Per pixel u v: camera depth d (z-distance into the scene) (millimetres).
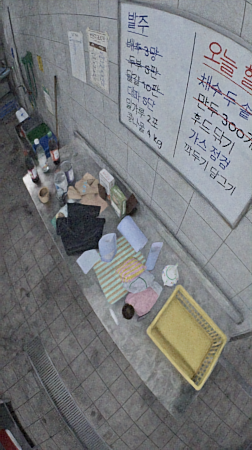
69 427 1197
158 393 780
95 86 1121
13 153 2989
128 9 620
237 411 1125
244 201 624
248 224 656
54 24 1115
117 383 1442
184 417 1224
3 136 3281
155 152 946
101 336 1665
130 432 1191
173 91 681
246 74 412
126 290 1069
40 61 1662
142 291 1009
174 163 877
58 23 1071
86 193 1401
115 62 870
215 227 836
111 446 1113
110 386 1428
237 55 405
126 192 1373
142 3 551
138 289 971
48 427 1169
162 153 915
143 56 706
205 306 998
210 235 890
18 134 3030
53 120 2186
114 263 1152
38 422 1180
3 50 3115
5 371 1401
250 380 1274
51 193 1428
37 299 1824
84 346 1613
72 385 1419
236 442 892
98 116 1272
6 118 3603
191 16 448
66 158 1617
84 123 1507
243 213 643
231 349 1501
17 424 1115
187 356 863
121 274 1063
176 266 1076
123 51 777
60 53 1264
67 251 1158
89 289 1074
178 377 814
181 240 1133
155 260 1067
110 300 1041
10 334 1610
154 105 803
